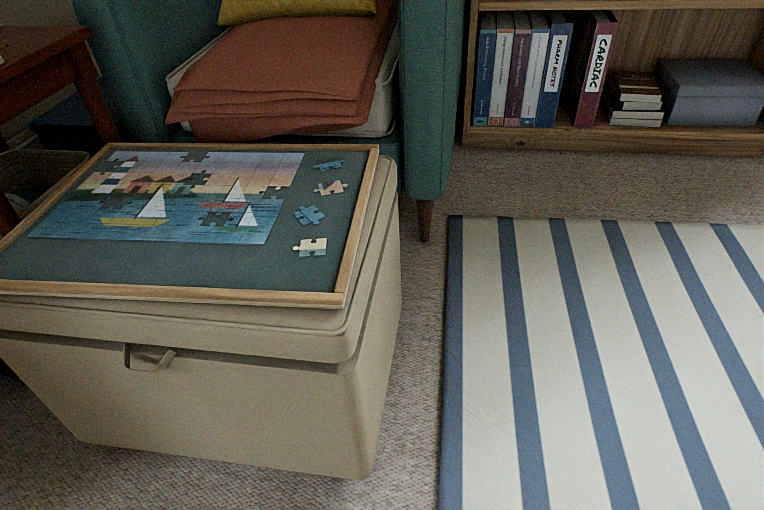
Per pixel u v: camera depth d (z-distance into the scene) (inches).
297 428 25.12
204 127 36.48
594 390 34.08
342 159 29.12
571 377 34.98
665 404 33.01
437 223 49.90
